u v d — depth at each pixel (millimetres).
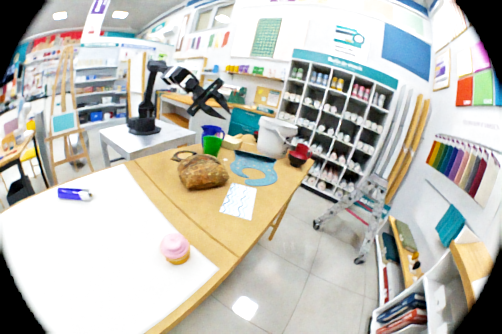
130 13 2984
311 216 1726
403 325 267
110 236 231
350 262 1147
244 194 509
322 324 624
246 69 2642
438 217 659
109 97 2643
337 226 1627
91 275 138
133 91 1414
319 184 2119
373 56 1539
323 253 1238
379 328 411
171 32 3473
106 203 300
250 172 660
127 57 2693
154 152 681
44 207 158
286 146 868
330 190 2185
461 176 397
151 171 491
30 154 481
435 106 984
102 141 678
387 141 1698
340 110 2122
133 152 558
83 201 264
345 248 1314
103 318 86
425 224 821
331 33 1757
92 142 1958
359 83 1689
